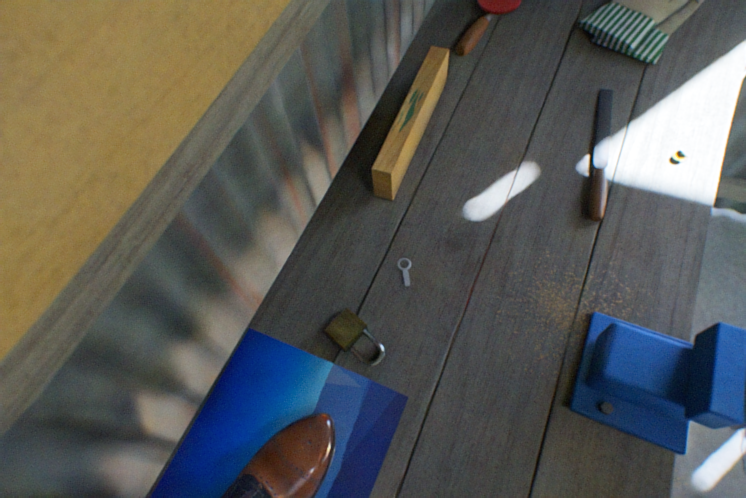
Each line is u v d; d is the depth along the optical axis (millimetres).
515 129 859
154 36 374
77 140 342
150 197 455
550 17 990
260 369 681
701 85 873
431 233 769
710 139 816
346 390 658
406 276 733
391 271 742
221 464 626
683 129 831
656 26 932
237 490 550
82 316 429
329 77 796
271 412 652
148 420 647
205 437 643
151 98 389
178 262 608
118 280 453
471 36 936
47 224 342
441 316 701
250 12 468
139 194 411
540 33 971
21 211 323
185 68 413
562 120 861
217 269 671
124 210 401
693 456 1402
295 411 649
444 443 619
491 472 599
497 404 637
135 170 398
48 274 356
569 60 929
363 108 1015
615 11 933
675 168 794
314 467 586
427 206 795
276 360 686
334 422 640
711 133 822
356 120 971
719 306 1603
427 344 682
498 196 794
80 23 320
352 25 843
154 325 608
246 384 673
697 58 903
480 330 686
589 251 734
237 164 651
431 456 613
